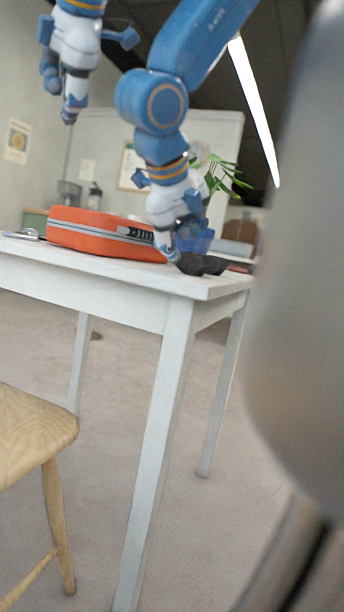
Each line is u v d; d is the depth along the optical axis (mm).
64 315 2981
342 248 111
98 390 1686
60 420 577
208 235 888
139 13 3632
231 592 736
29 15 2864
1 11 2583
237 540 908
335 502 114
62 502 601
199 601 700
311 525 164
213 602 702
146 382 1896
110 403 1579
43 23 349
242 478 1203
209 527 942
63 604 630
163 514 963
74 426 570
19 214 3497
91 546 801
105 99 4290
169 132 388
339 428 108
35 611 596
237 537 919
